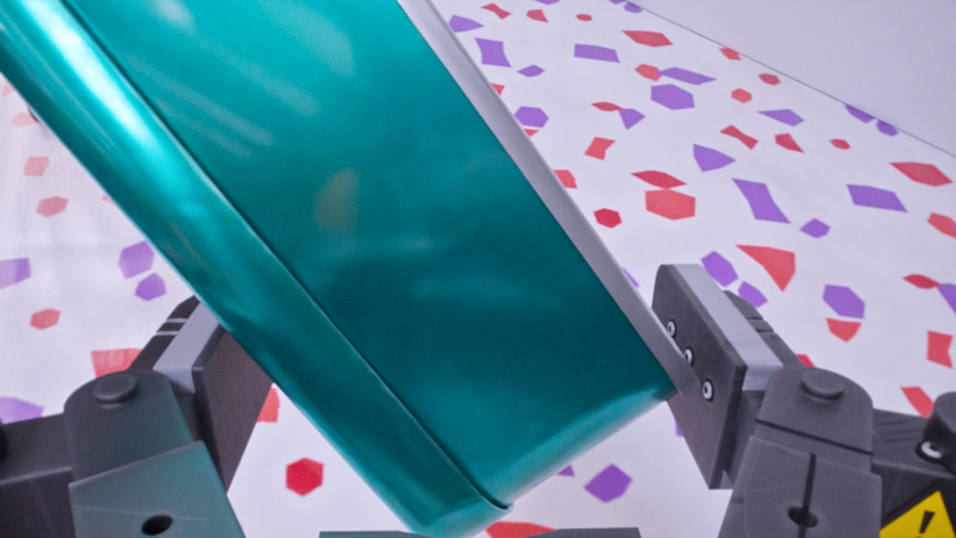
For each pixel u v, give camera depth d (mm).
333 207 88
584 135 460
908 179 456
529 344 93
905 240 414
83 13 80
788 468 62
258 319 90
